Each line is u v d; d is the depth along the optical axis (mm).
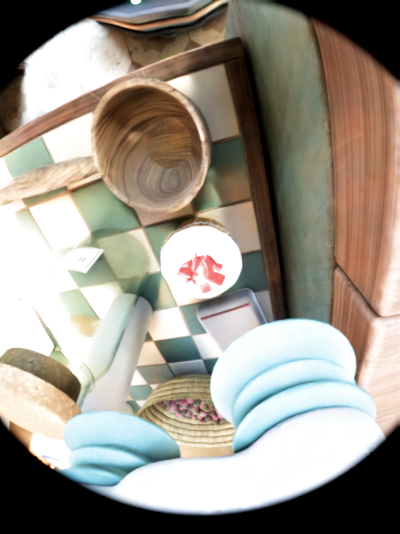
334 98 58
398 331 64
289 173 129
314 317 142
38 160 178
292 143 109
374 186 52
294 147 107
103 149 146
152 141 163
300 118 89
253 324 231
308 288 144
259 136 163
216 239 165
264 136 173
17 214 205
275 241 206
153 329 276
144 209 153
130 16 423
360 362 79
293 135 104
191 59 139
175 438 326
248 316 225
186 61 140
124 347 192
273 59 98
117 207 197
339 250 83
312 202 101
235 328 235
